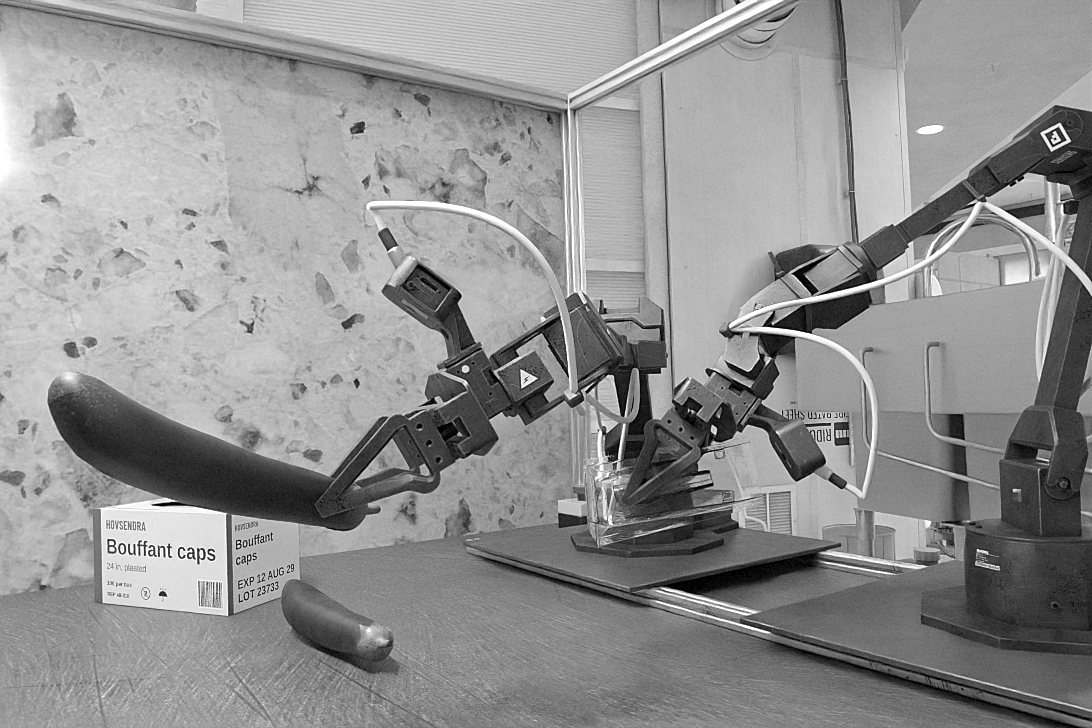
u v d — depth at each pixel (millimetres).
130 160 1144
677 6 3180
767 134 3304
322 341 1292
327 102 1314
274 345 1249
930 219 726
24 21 1075
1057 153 709
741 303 3221
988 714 581
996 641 647
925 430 1946
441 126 1431
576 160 1566
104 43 1131
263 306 1242
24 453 1055
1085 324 703
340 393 1305
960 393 1693
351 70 1336
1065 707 529
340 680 698
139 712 631
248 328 1228
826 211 3393
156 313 1156
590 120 3093
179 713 628
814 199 3373
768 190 3292
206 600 926
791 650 745
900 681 655
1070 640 630
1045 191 1502
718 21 1236
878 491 2099
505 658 748
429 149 1416
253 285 1235
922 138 6127
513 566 1152
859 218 3454
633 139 3152
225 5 2639
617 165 3124
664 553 1061
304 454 1267
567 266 1560
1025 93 5186
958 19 4103
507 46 2987
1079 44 4422
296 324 1270
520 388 574
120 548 975
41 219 1078
